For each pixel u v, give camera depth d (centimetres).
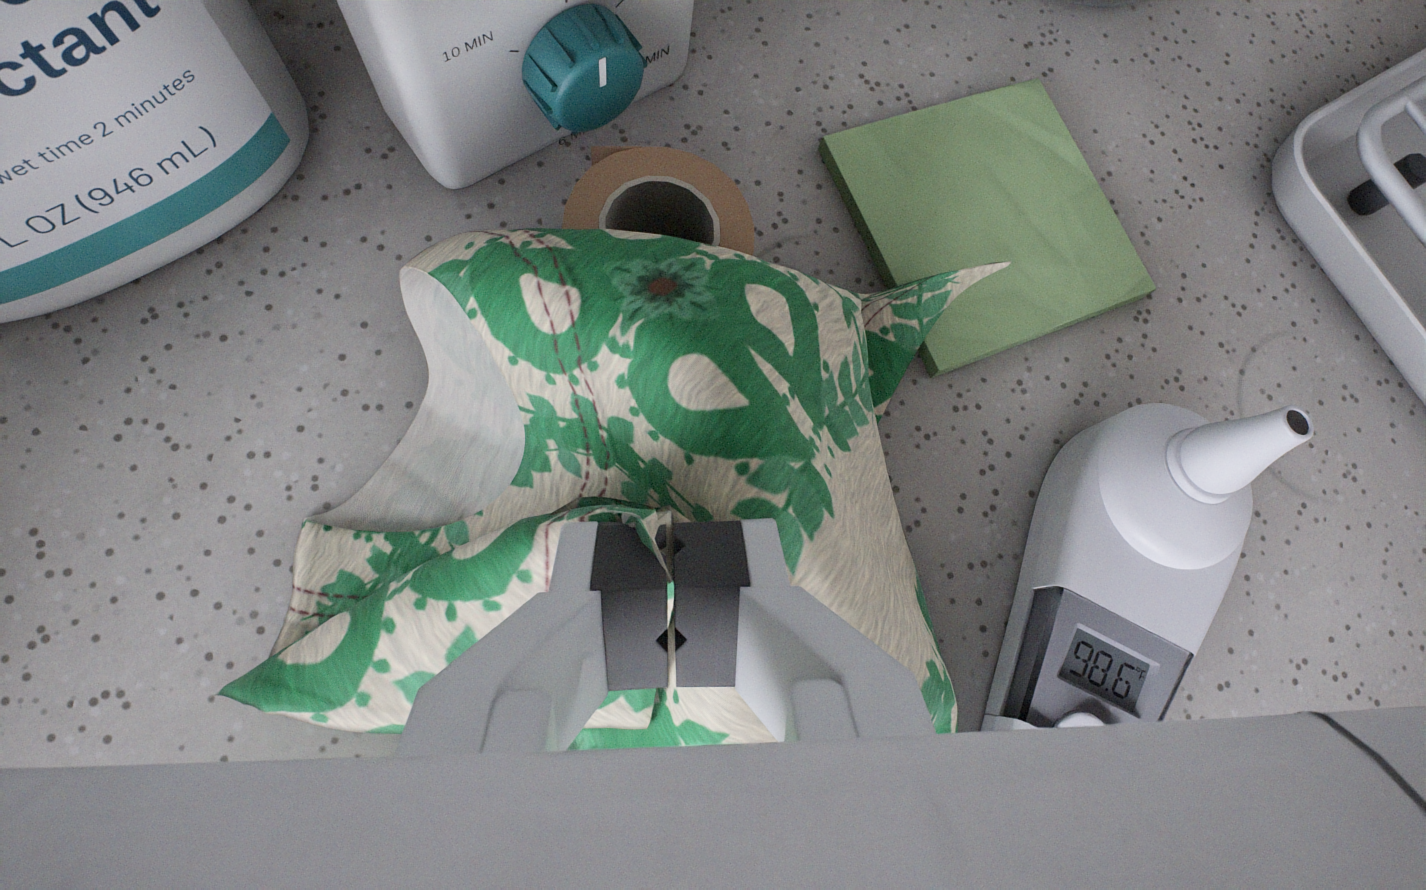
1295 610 20.9
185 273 18.6
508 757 6.3
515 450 17.8
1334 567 21.4
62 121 13.8
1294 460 22.1
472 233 16.8
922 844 5.6
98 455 17.3
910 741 6.5
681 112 21.7
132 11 13.2
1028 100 23.0
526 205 20.4
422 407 18.4
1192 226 23.5
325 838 5.4
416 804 5.7
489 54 16.3
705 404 13.9
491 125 18.3
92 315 18.0
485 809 5.7
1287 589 21.0
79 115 13.9
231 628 16.9
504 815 5.7
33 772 5.9
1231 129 24.7
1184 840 5.7
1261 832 5.7
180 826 5.5
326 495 17.9
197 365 18.1
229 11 15.3
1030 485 20.6
